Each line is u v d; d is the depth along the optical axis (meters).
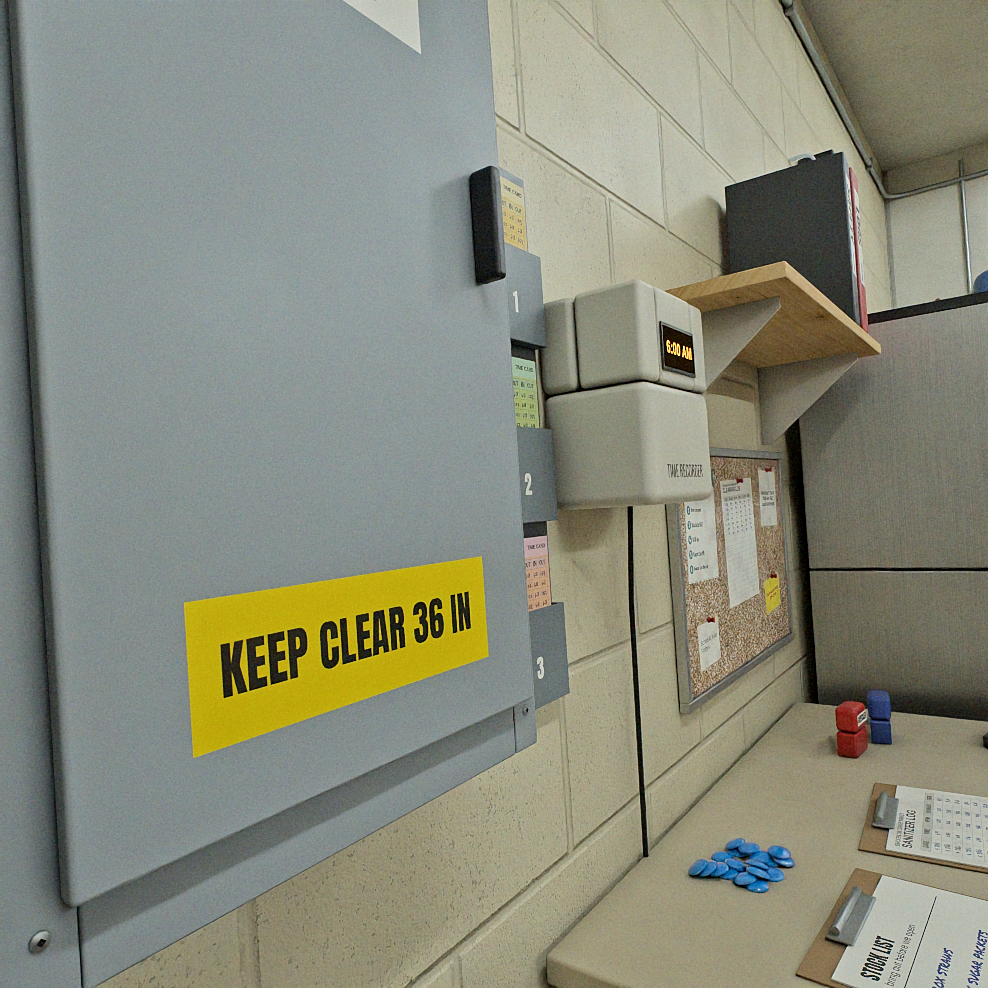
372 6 0.444
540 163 0.838
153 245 0.321
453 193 0.498
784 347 1.280
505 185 0.753
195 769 0.322
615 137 1.006
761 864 0.837
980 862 0.836
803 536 1.709
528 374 0.766
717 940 0.732
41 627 0.288
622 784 0.907
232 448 0.347
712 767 1.155
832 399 1.552
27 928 0.278
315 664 0.378
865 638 1.528
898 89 2.546
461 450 0.488
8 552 0.280
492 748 0.518
